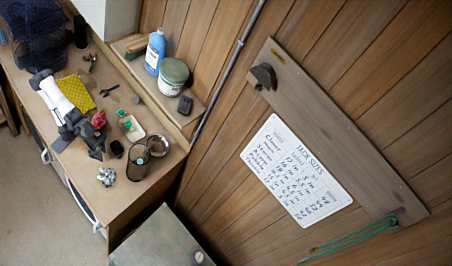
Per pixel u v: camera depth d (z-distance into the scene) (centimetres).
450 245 83.4
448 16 58.6
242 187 148.4
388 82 76.7
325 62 87.1
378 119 83.8
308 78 91.1
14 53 140.9
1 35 144.9
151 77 130.7
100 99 158.4
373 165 89.5
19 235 169.6
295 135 108.1
